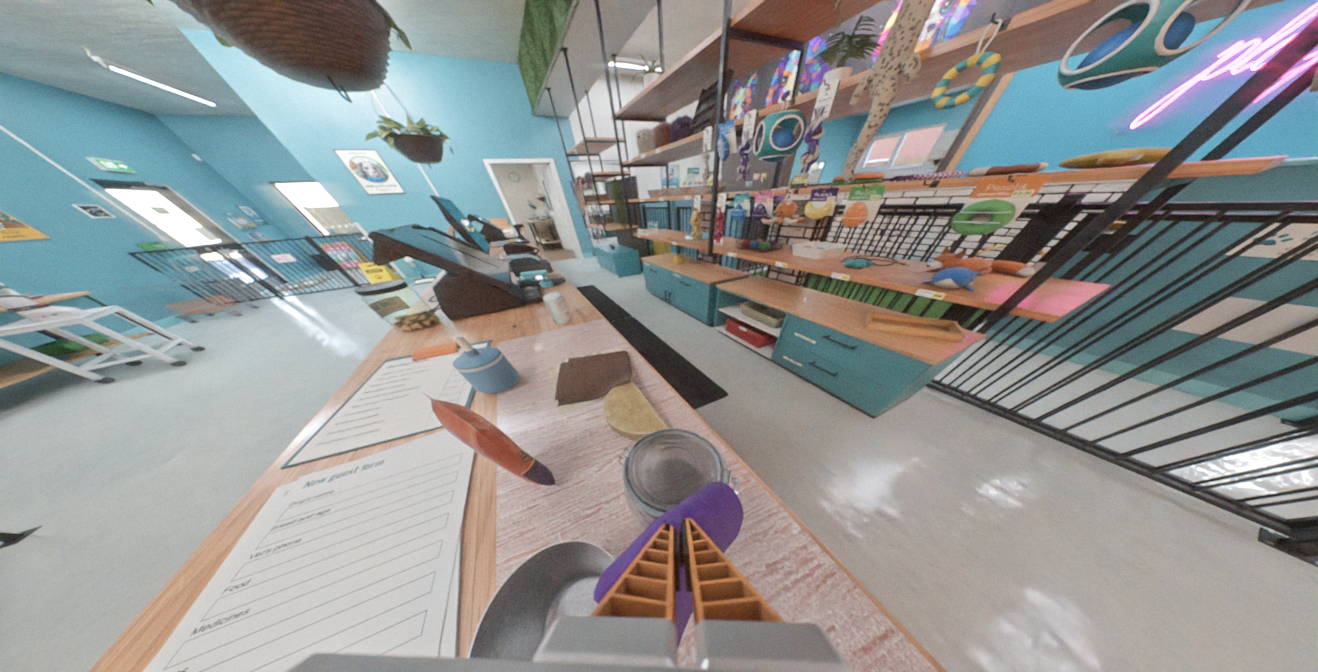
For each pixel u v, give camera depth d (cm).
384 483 31.2
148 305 313.3
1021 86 189.0
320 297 400.3
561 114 387.8
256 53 52.3
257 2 45.9
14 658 73.9
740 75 144.7
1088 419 99.9
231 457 133.4
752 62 131.0
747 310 178.2
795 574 21.8
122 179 344.2
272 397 177.3
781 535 24.3
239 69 268.8
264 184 504.0
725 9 98.3
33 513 112.8
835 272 107.0
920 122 438.5
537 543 24.9
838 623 19.2
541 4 215.9
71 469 132.9
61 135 310.3
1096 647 63.9
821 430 125.6
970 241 240.0
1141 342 87.1
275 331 285.6
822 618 19.5
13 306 178.4
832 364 131.2
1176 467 88.2
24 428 164.4
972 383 147.6
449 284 70.1
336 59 55.0
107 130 352.9
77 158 314.0
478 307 77.1
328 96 300.7
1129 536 82.6
